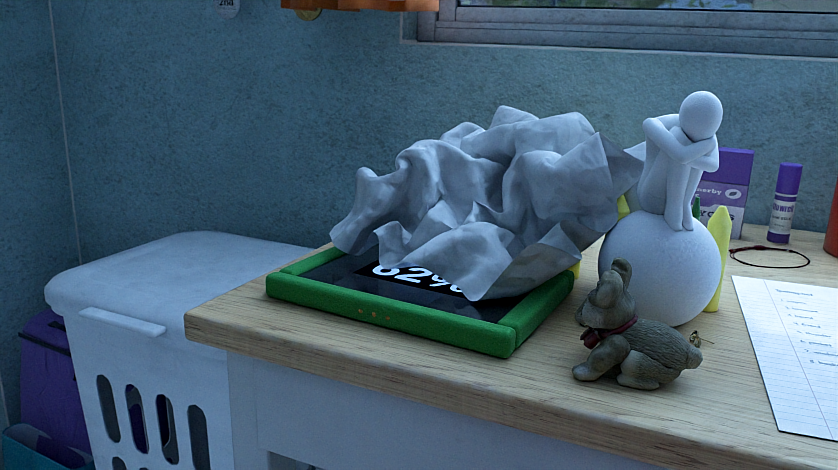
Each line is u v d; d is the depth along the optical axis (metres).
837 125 0.774
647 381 0.416
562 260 0.500
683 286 0.478
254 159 1.144
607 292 0.413
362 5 0.847
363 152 1.051
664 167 0.483
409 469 0.474
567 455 0.418
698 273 0.478
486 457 0.444
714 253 0.489
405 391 0.443
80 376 0.917
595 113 0.887
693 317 0.504
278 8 1.049
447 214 0.571
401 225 0.580
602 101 0.879
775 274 0.640
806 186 0.803
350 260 0.595
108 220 1.338
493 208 0.618
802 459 0.352
